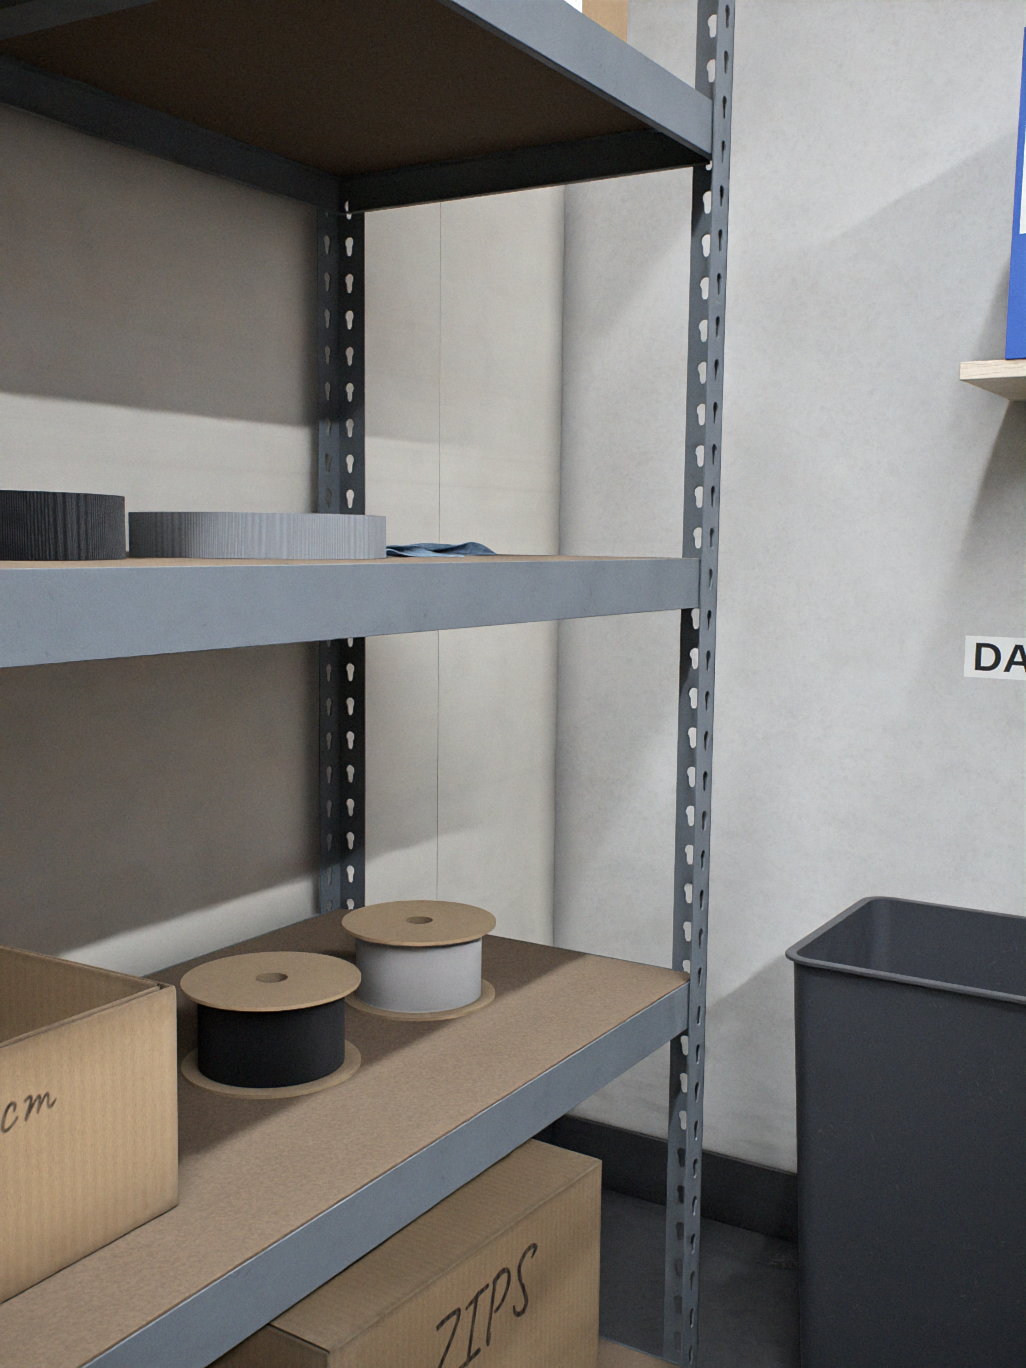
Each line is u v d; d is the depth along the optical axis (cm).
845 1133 147.6
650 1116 199.1
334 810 156.3
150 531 98.7
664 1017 128.4
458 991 123.8
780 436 180.2
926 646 172.8
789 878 184.9
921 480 171.3
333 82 117.2
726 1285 177.7
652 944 196.4
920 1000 141.5
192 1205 87.7
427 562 92.2
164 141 128.1
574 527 197.0
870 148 171.1
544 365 191.8
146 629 70.8
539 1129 109.6
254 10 101.6
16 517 79.7
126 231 127.5
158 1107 85.3
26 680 121.3
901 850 176.7
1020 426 164.8
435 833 176.8
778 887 185.8
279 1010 103.6
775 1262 183.1
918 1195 144.2
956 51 165.0
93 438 125.8
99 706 128.5
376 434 160.9
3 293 116.8
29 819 122.6
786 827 184.4
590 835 200.1
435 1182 97.3
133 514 100.6
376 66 113.1
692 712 133.5
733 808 188.2
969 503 168.6
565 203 193.3
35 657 65.1
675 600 124.4
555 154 135.5
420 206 165.2
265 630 78.4
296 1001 104.8
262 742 147.8
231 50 109.9
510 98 120.7
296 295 147.7
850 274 173.7
